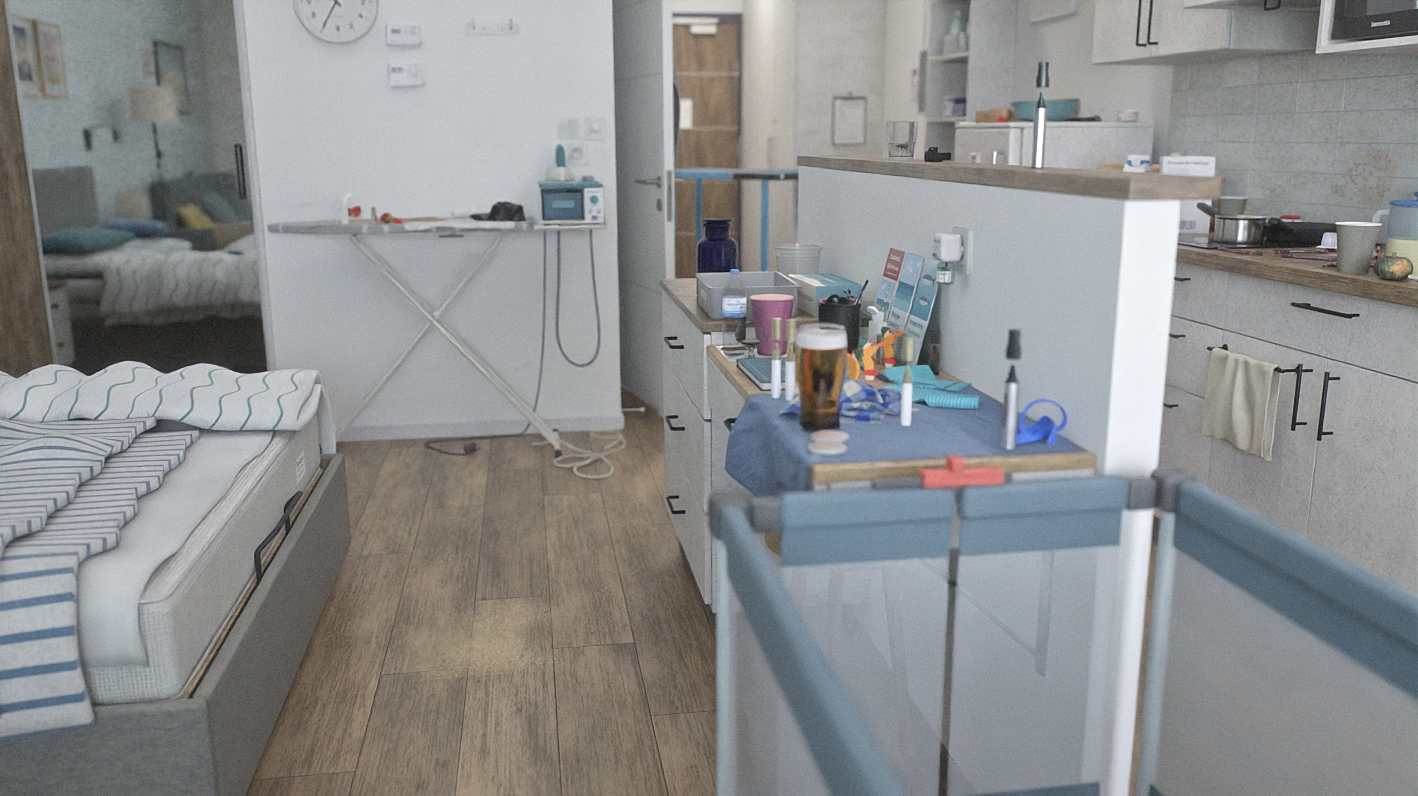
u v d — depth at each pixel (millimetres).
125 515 2079
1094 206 1590
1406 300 2289
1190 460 3134
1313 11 3337
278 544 2591
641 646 2726
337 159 4345
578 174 4498
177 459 2446
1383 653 1153
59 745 1770
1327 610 1233
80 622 1770
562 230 4537
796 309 2558
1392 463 2396
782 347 2330
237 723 1980
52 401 2722
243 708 2024
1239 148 3775
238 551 2230
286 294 4425
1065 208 1676
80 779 1787
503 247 4515
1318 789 1263
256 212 4344
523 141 4437
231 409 2747
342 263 4432
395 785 2147
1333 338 2558
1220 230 3175
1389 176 3127
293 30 4221
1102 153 4190
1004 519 1495
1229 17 3303
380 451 4428
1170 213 1521
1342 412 2538
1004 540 1502
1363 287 2405
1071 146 4165
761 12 8215
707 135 9047
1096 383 1604
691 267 9262
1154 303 1546
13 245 4272
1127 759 1704
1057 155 4165
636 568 3218
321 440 3204
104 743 1780
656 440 4567
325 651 2708
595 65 4417
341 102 4302
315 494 2834
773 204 8071
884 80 7440
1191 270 3094
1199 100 3987
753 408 1924
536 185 4482
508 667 2622
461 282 4281
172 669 1834
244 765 2015
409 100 4338
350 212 4239
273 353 4469
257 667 2135
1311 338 2630
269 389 2896
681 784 2146
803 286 2662
